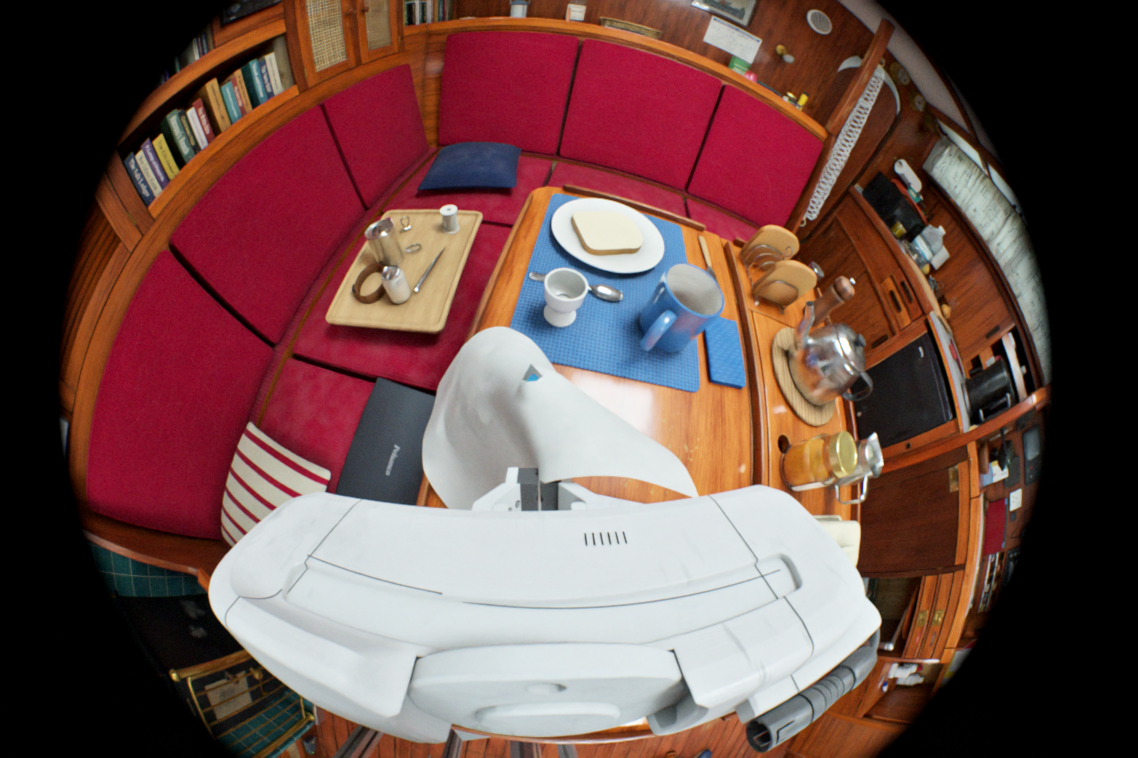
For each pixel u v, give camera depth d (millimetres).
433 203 876
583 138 994
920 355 638
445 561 68
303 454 508
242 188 321
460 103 887
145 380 174
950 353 456
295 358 654
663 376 367
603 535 81
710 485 320
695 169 1012
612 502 298
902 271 750
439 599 57
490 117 942
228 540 325
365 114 585
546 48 680
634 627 51
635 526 84
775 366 397
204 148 168
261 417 534
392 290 565
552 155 1091
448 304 620
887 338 874
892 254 777
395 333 660
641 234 465
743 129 791
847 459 242
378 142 712
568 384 166
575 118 929
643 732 170
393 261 640
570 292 361
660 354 379
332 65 366
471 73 771
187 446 291
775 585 53
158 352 207
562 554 73
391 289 561
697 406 360
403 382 631
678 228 504
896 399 774
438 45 674
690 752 491
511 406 175
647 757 499
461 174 828
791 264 363
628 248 427
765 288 429
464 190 907
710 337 394
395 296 585
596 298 402
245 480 376
